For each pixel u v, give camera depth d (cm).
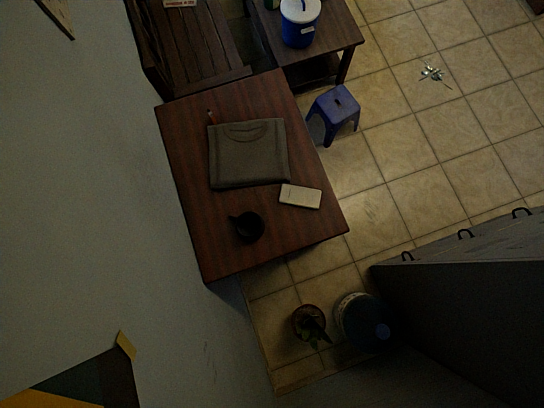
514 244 83.2
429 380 115.6
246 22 220.3
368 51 214.2
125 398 37.7
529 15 221.9
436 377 115.9
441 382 111.3
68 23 58.5
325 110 173.6
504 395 87.5
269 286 174.0
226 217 97.9
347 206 186.0
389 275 147.1
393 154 194.6
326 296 172.7
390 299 158.2
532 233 89.2
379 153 194.8
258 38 216.8
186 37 166.9
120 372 38.4
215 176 99.1
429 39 216.7
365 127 199.3
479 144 196.3
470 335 94.2
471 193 188.1
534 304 65.0
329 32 164.2
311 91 206.1
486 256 81.2
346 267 176.8
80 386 31.3
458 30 218.6
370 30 218.7
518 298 68.9
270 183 100.1
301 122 106.4
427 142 196.7
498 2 224.9
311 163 102.6
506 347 79.1
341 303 155.7
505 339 78.4
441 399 101.4
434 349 124.9
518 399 81.7
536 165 192.7
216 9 171.7
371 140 197.0
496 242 95.1
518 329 72.4
